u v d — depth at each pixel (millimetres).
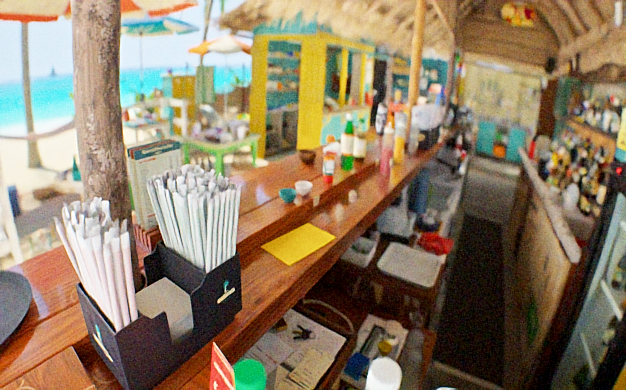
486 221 4292
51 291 561
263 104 5917
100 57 459
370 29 4062
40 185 4243
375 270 1527
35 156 4974
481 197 5241
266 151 6388
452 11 4031
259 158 6294
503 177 6630
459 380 1884
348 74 7576
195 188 525
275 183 1291
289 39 5329
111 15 456
